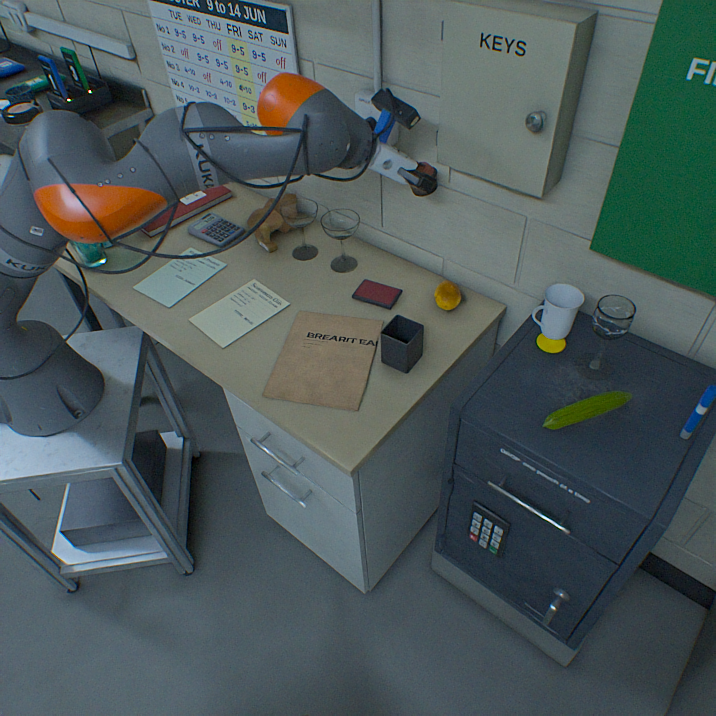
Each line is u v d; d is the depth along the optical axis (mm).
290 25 1314
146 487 1424
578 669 1518
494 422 1078
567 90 946
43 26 2046
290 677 1540
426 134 1265
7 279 1130
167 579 1741
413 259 1540
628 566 1047
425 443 1432
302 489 1428
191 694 1523
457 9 966
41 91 2083
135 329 1581
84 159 872
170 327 1419
